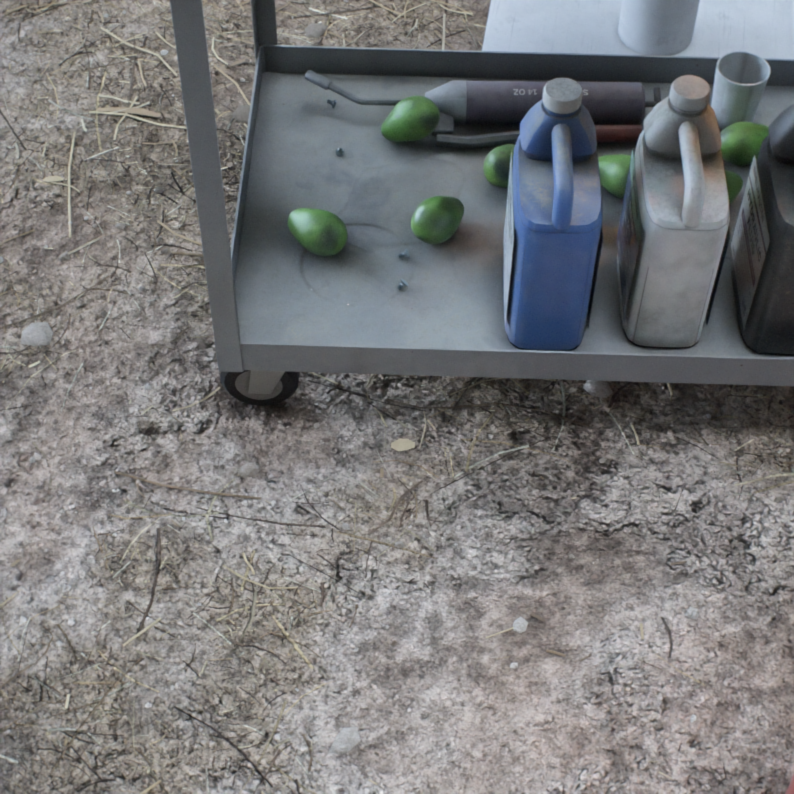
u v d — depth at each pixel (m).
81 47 2.382
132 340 2.000
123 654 1.706
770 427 1.921
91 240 2.112
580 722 1.659
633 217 1.763
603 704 1.673
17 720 1.653
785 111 1.722
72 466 1.870
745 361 1.764
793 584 1.774
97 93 2.313
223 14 2.439
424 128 2.004
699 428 1.918
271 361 1.789
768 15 2.434
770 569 1.787
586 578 1.776
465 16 2.440
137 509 1.830
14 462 1.872
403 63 2.128
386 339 1.833
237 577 1.771
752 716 1.666
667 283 1.732
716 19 2.426
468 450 1.892
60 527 1.813
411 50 2.110
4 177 2.194
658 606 1.753
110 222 2.138
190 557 1.788
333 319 1.852
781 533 1.819
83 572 1.773
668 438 1.908
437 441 1.901
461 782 1.613
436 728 1.652
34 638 1.717
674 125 1.701
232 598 1.753
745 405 1.943
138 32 2.407
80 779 1.611
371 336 1.835
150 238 2.119
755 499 1.850
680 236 1.672
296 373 1.884
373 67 2.135
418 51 2.111
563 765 1.627
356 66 2.134
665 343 1.815
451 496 1.848
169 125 2.265
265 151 2.042
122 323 2.019
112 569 1.776
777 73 2.123
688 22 2.331
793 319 1.767
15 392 1.942
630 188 1.795
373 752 1.634
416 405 1.937
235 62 2.356
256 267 1.906
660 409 1.937
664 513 1.835
